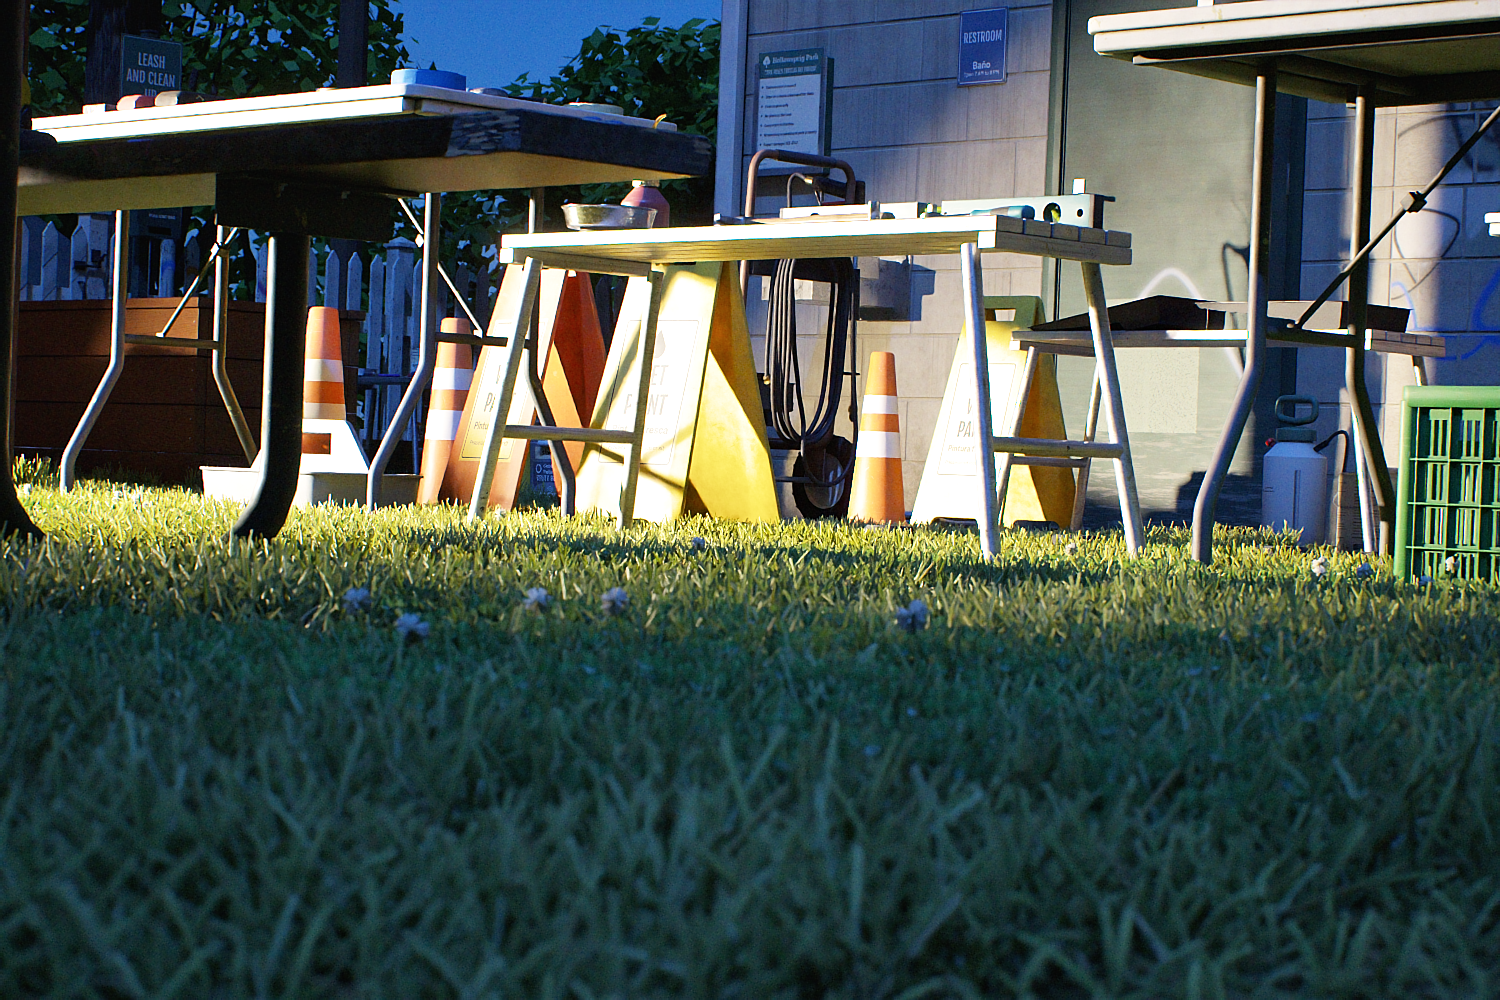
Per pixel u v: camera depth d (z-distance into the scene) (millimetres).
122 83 12475
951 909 782
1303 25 3689
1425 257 8518
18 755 857
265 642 1608
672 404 5803
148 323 9153
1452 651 1968
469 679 1273
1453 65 4079
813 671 1386
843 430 10032
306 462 5506
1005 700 1345
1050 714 1231
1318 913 929
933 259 9779
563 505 5337
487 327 14245
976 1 9678
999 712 1191
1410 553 3731
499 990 682
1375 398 8621
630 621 1766
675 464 5756
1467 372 8418
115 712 1196
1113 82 9312
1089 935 897
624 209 4659
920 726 1145
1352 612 2256
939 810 850
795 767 928
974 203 4442
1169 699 1376
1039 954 788
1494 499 3655
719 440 5997
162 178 3066
